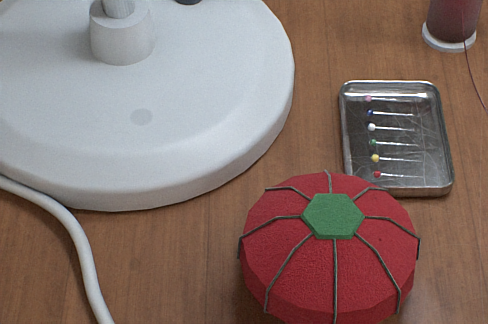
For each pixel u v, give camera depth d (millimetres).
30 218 438
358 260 371
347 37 521
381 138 469
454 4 491
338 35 522
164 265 421
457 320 403
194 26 486
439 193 443
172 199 439
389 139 469
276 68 474
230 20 491
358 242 376
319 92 493
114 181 429
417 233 433
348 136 470
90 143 436
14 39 481
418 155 462
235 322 402
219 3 501
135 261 423
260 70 469
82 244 419
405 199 446
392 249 380
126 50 459
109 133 439
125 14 453
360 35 522
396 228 386
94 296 403
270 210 392
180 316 404
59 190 433
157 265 421
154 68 464
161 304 408
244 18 493
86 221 437
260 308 407
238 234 433
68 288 413
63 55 471
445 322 403
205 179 439
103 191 429
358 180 406
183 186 435
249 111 453
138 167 431
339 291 370
